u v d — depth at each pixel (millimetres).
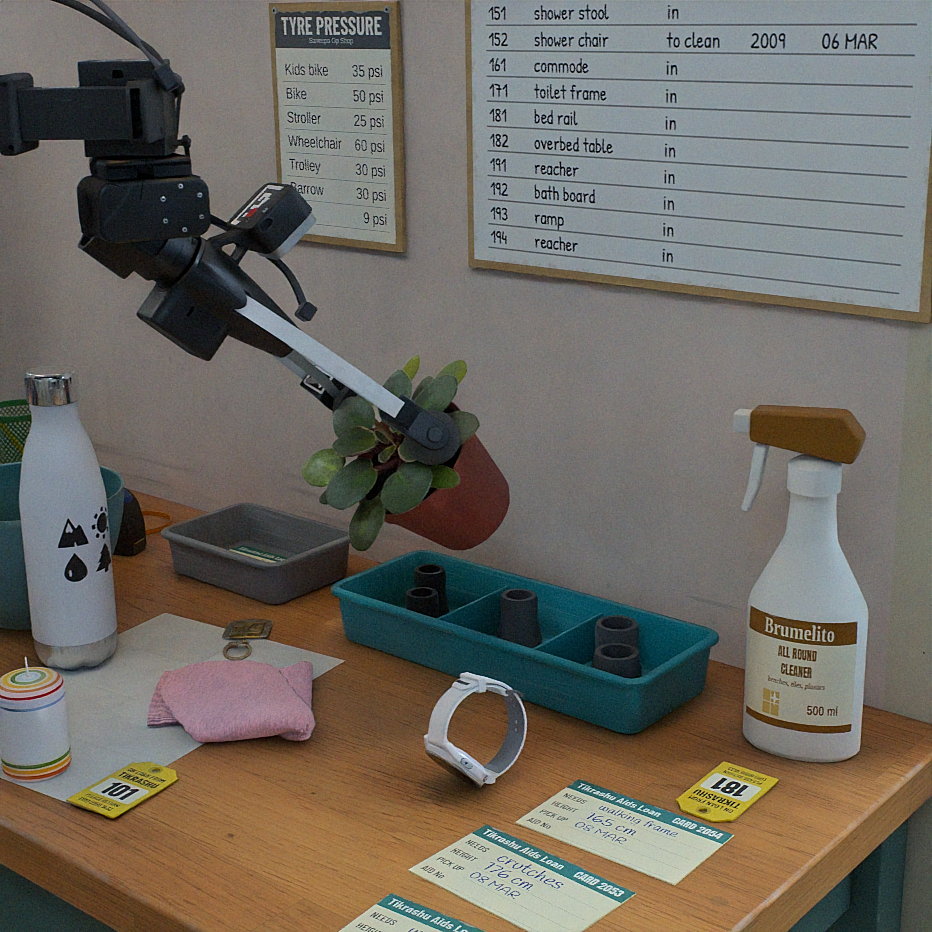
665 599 1332
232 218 1095
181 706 1205
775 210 1170
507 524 1431
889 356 1145
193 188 973
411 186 1412
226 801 1085
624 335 1296
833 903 1178
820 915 1162
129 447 1784
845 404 1178
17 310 1867
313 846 1026
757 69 1153
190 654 1331
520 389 1383
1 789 1107
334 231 1478
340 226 1471
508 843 1024
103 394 1793
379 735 1180
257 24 1492
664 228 1238
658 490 1310
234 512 1579
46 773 1114
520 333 1368
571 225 1296
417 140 1395
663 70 1205
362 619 1331
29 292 1842
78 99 922
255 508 1578
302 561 1435
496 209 1344
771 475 1235
